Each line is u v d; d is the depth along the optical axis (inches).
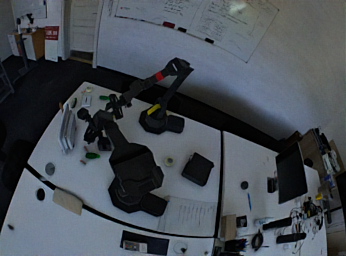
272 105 80.52
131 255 16.65
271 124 92.66
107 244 16.50
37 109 50.15
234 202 29.54
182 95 92.27
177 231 22.73
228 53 64.79
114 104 28.96
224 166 35.49
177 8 50.62
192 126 41.23
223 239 21.58
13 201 10.58
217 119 92.12
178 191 28.77
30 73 59.38
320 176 56.50
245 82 74.90
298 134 84.97
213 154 37.76
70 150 24.94
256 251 21.53
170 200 26.77
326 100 58.20
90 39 73.22
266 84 71.18
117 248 16.71
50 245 10.52
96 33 63.85
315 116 72.18
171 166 31.92
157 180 11.59
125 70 84.80
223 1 42.90
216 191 31.32
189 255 19.52
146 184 11.72
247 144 43.41
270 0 33.97
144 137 34.06
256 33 50.51
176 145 35.73
